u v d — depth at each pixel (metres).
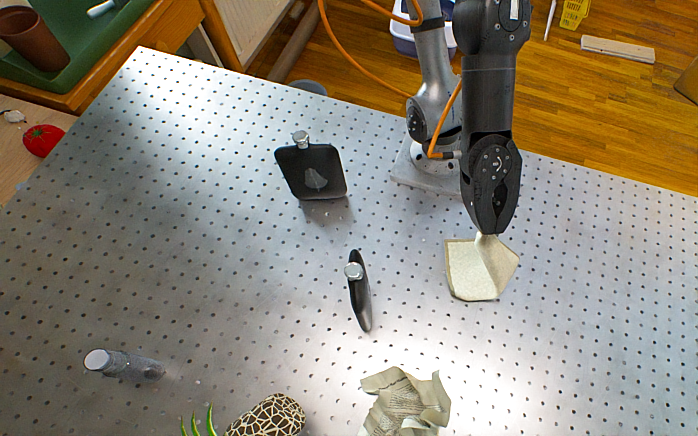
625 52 2.096
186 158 0.632
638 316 0.610
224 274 0.566
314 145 0.520
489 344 0.568
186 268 0.564
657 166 1.853
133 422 0.484
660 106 2.009
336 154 0.538
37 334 0.511
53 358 0.502
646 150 1.884
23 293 0.528
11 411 0.476
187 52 1.475
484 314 0.585
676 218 0.690
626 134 1.910
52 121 0.749
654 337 0.600
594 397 0.555
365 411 0.517
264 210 0.612
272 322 0.548
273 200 0.628
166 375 0.508
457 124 0.570
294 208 0.618
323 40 1.934
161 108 0.663
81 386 0.493
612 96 1.999
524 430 0.529
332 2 2.045
